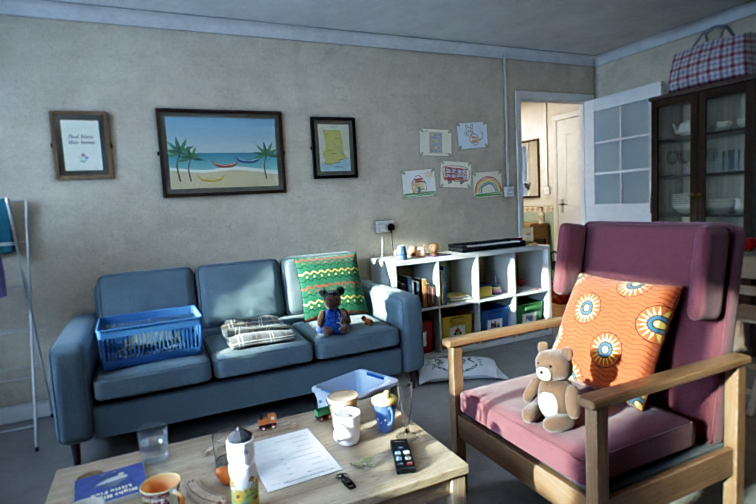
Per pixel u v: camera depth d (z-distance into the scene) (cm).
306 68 353.0
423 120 395.2
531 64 436.7
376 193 382.1
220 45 328.0
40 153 290.3
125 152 308.7
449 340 191.4
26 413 294.4
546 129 596.5
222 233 336.2
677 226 176.5
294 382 273.7
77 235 300.8
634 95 414.7
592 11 344.7
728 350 160.2
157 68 313.2
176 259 325.1
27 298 265.5
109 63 302.1
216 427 270.9
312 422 169.0
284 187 349.7
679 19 371.0
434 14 334.5
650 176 407.3
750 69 327.6
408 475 133.3
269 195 347.8
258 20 328.3
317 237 364.5
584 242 208.9
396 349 300.7
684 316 170.5
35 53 286.3
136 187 312.5
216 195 331.0
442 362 331.3
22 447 259.5
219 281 313.0
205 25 321.5
